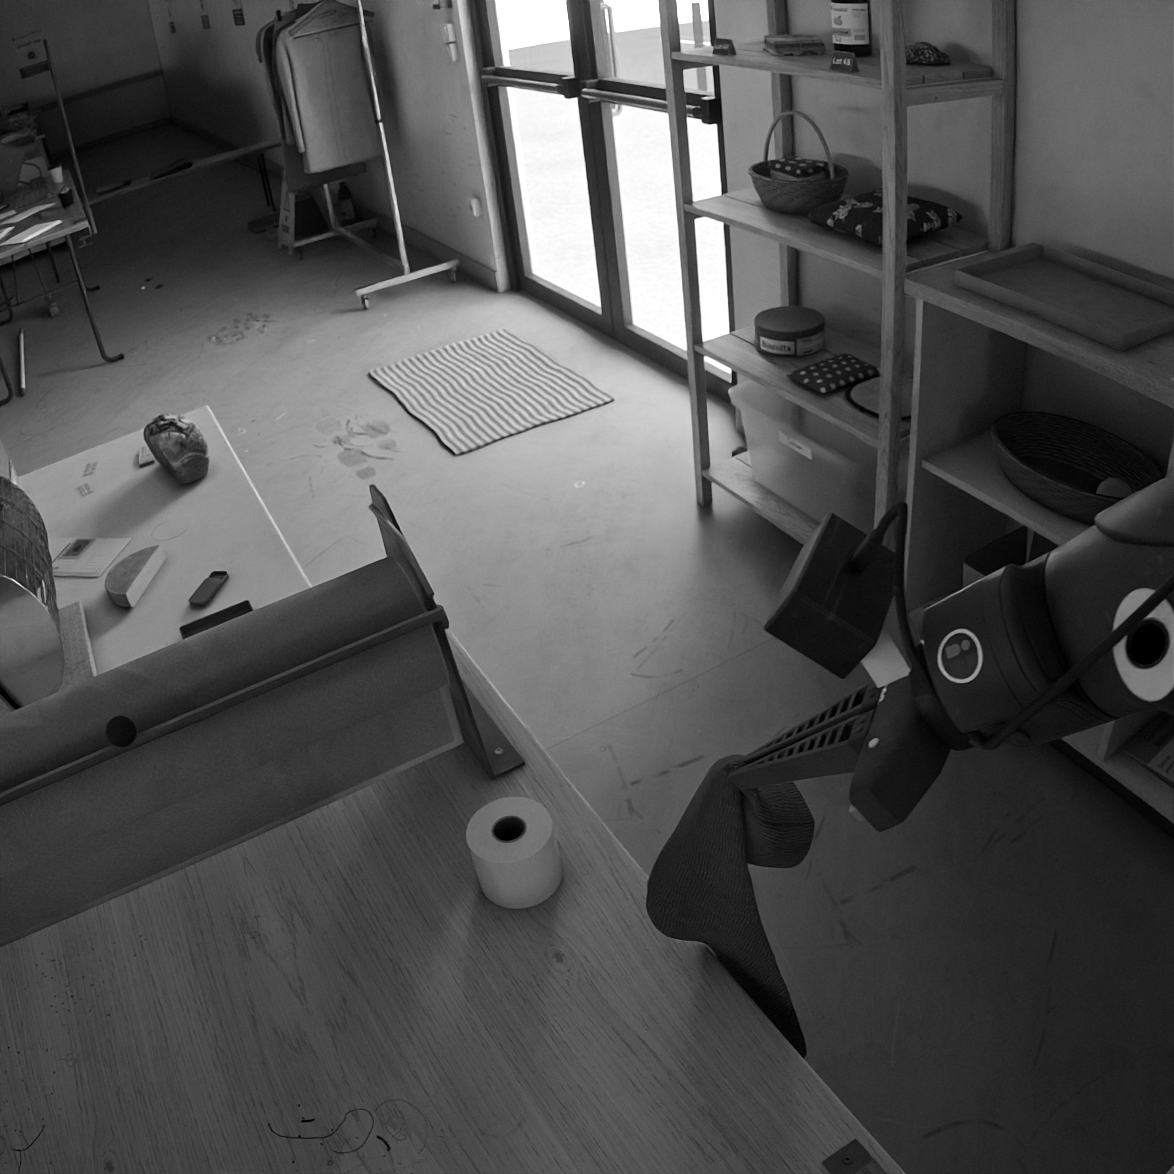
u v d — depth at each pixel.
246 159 8.671
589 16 3.165
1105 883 1.721
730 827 0.619
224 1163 0.605
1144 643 0.450
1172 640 0.353
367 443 3.462
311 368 4.094
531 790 0.880
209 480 1.777
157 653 0.764
